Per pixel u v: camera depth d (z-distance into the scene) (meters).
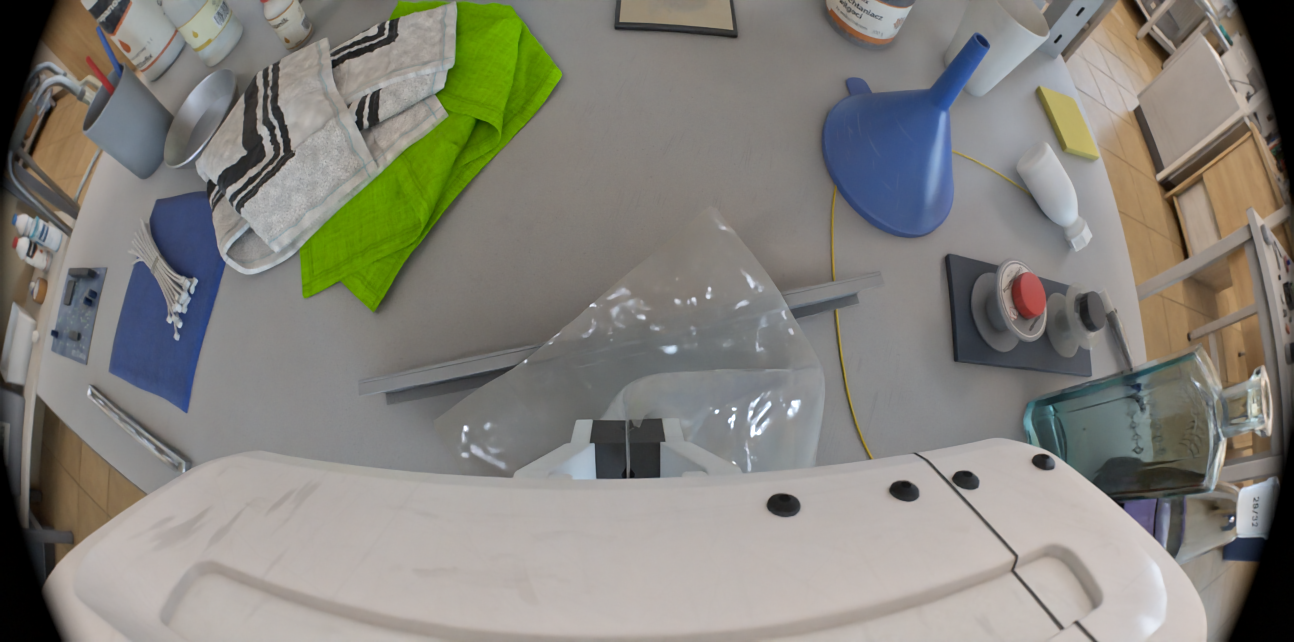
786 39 0.335
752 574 0.058
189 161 0.263
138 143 0.252
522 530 0.067
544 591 0.055
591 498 0.076
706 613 0.051
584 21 0.331
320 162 0.263
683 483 0.081
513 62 0.302
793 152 0.302
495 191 0.285
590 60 0.318
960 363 0.266
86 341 0.233
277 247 0.252
